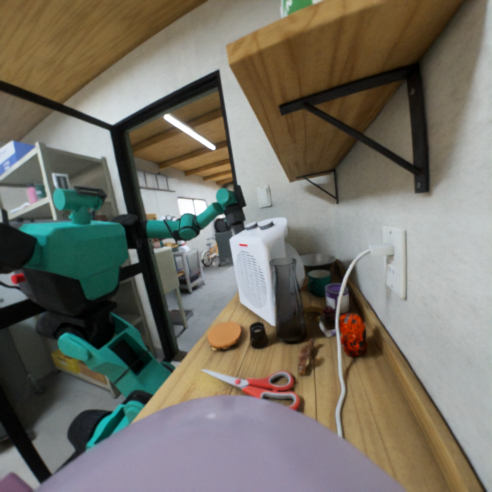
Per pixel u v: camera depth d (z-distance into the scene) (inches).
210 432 2.97
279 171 36.21
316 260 34.10
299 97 8.36
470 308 6.01
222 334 17.85
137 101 44.11
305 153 17.35
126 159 51.04
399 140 9.49
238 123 37.03
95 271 20.97
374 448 7.84
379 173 12.60
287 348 15.58
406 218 9.83
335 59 6.27
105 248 22.11
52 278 17.96
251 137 36.72
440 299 7.62
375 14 4.64
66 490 2.24
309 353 14.03
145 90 42.77
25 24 29.90
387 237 11.88
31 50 35.31
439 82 6.11
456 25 4.84
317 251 36.71
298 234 37.33
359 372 12.07
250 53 5.65
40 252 17.00
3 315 25.46
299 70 6.63
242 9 32.43
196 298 107.66
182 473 2.40
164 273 67.24
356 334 12.72
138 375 23.00
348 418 9.40
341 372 11.91
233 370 14.10
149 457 2.66
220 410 3.56
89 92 49.00
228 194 27.22
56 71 42.29
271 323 19.00
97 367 21.71
